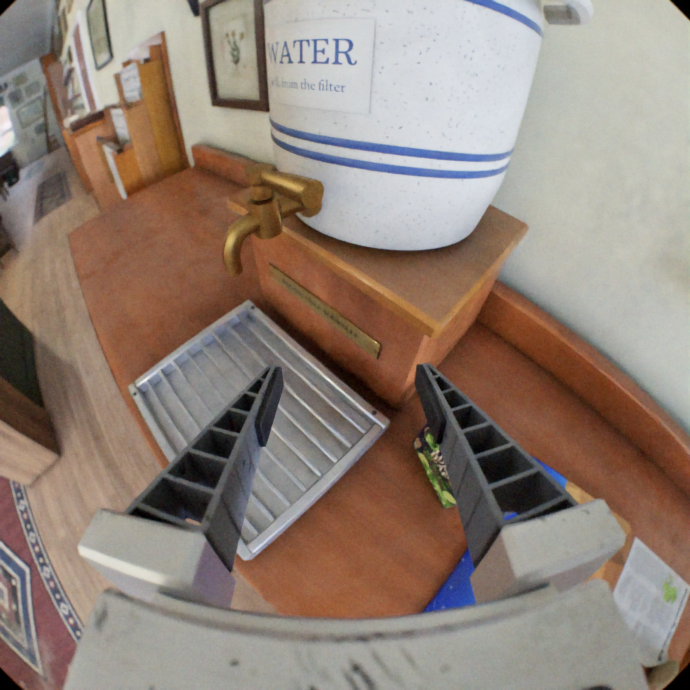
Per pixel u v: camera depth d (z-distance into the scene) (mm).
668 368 264
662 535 222
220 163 696
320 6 100
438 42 105
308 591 235
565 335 345
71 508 903
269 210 189
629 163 195
